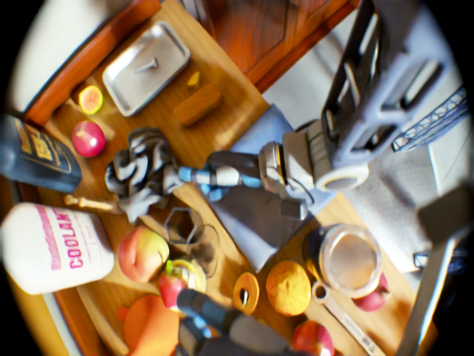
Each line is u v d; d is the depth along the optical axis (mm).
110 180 394
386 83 133
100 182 436
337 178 257
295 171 277
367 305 296
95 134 408
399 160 1067
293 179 274
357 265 238
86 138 396
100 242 381
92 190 435
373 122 170
